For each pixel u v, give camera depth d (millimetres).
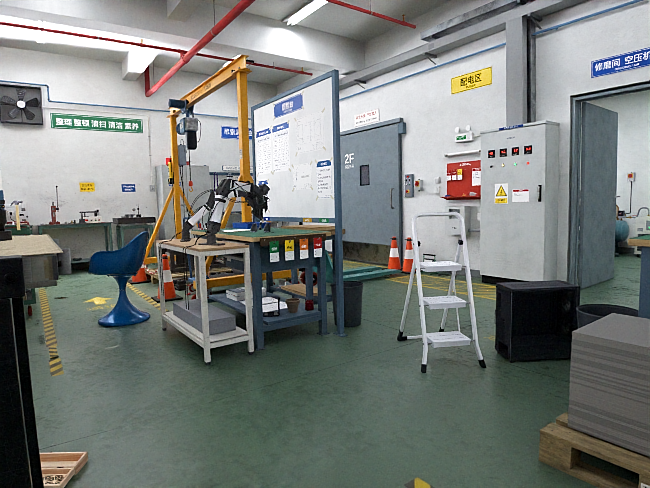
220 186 2976
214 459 1693
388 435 1844
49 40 6436
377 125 6794
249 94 9080
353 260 7550
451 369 2556
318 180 3391
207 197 8225
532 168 4566
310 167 3470
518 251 4772
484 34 5104
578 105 4454
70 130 7203
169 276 4689
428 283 5276
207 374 2573
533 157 4547
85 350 3044
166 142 8151
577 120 4467
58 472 1572
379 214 6933
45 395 2296
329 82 3182
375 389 2312
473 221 5571
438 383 2364
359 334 3299
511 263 4850
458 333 2701
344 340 3163
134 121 7788
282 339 3222
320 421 1982
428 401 2152
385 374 2513
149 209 8047
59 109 7086
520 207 4714
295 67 8258
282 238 2982
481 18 5105
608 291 4520
